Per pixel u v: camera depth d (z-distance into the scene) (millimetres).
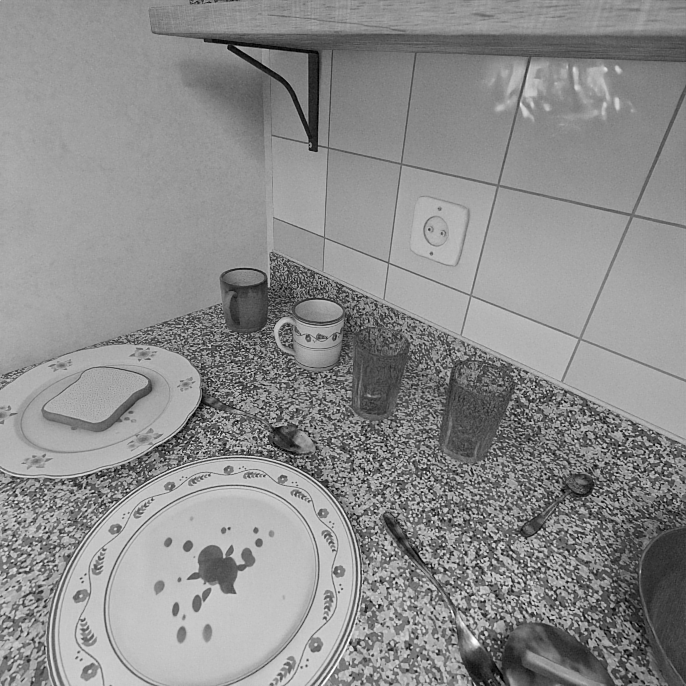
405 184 617
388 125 603
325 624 356
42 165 581
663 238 429
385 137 613
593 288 490
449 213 574
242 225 851
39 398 577
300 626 356
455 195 569
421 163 587
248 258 895
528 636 351
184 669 331
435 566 421
